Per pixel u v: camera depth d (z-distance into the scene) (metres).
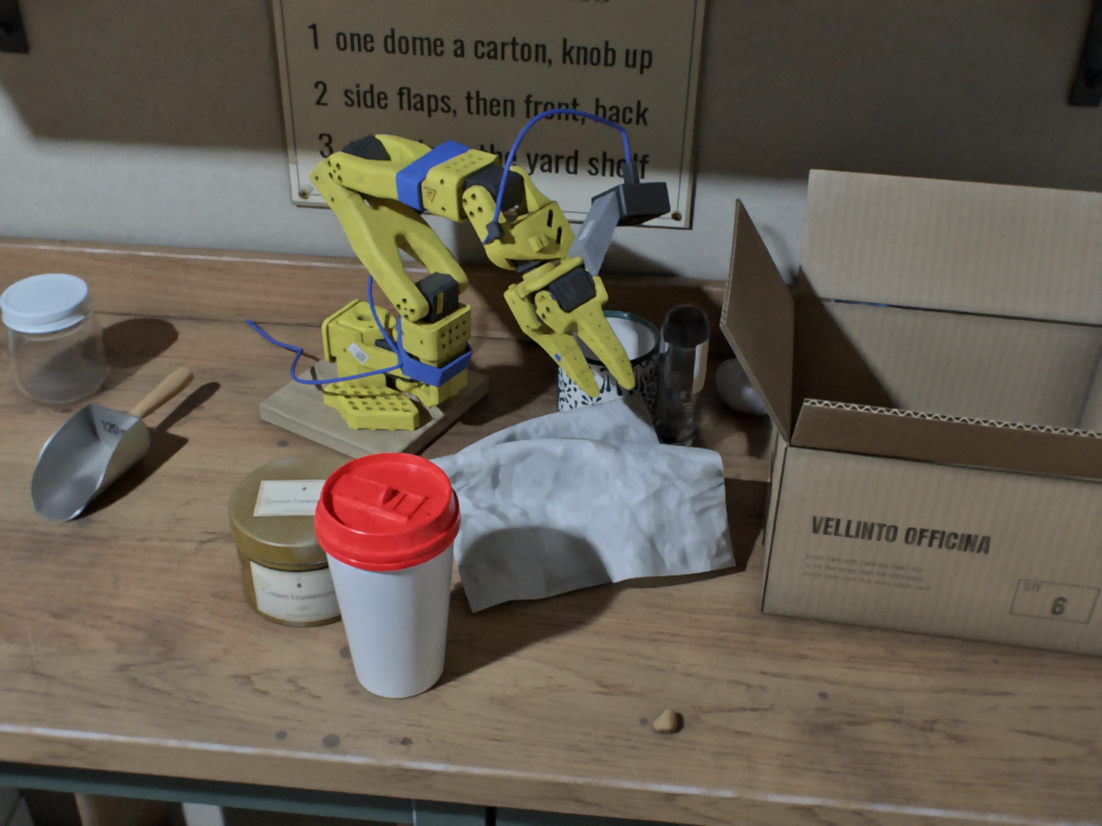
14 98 1.142
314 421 1.073
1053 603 0.866
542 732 0.827
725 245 1.155
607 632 0.901
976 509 0.833
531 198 0.924
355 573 0.773
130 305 1.232
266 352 1.189
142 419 1.063
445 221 1.169
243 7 1.073
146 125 1.144
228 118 1.132
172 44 1.098
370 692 0.853
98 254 1.203
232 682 0.859
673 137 1.095
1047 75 1.038
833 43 1.041
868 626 0.907
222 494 1.020
